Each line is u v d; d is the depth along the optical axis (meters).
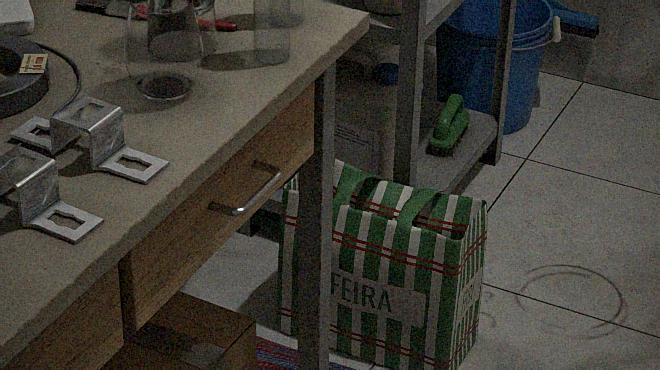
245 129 1.493
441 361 2.317
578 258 2.663
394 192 2.400
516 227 2.746
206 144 1.456
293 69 1.596
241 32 1.671
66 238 1.306
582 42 3.198
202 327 1.926
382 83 2.508
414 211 2.261
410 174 2.454
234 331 1.921
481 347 2.437
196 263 1.539
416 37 2.307
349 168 2.426
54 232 1.311
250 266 2.623
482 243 2.323
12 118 1.493
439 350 2.306
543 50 2.991
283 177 1.691
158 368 1.854
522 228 2.744
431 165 2.743
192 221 1.504
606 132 3.057
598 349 2.438
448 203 2.361
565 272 2.625
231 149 1.475
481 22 3.120
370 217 2.264
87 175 1.402
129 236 1.327
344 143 2.568
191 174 1.409
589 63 3.216
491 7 3.103
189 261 1.523
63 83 1.559
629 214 2.791
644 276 2.619
